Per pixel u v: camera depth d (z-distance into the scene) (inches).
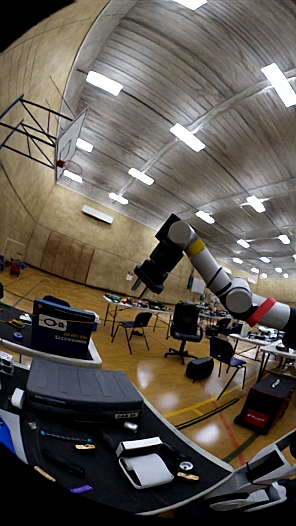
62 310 24.40
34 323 20.39
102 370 19.64
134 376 65.72
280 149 218.06
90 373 17.32
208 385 71.36
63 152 93.74
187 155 288.14
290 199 333.42
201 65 115.30
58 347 23.64
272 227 479.42
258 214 434.46
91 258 405.97
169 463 6.78
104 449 6.39
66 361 22.63
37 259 302.00
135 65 119.38
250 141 223.41
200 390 64.91
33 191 206.69
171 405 48.20
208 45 88.41
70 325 25.63
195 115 200.71
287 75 98.62
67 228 363.49
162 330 183.77
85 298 229.41
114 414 12.45
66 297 182.65
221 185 354.72
